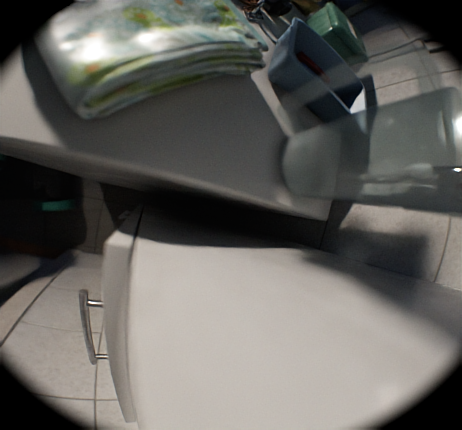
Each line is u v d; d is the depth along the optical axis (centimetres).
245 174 15.8
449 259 11.7
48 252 62.5
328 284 9.8
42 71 5.7
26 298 26.1
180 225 24.3
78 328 27.6
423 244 15.2
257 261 13.1
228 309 5.4
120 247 9.9
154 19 6.1
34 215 57.4
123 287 10.2
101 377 17.5
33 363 11.9
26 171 43.2
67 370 15.2
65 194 56.3
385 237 20.3
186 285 6.6
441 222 13.6
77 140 8.8
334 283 10.2
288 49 10.4
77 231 70.3
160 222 22.7
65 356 18.1
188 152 12.9
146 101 10.6
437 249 13.4
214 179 14.4
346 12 17.6
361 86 18.7
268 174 17.1
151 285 5.8
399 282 11.9
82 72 5.1
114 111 9.6
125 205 81.5
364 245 23.0
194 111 12.5
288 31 11.9
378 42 18.9
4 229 47.9
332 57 15.4
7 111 5.2
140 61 6.3
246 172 15.8
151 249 10.2
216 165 14.3
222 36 7.9
